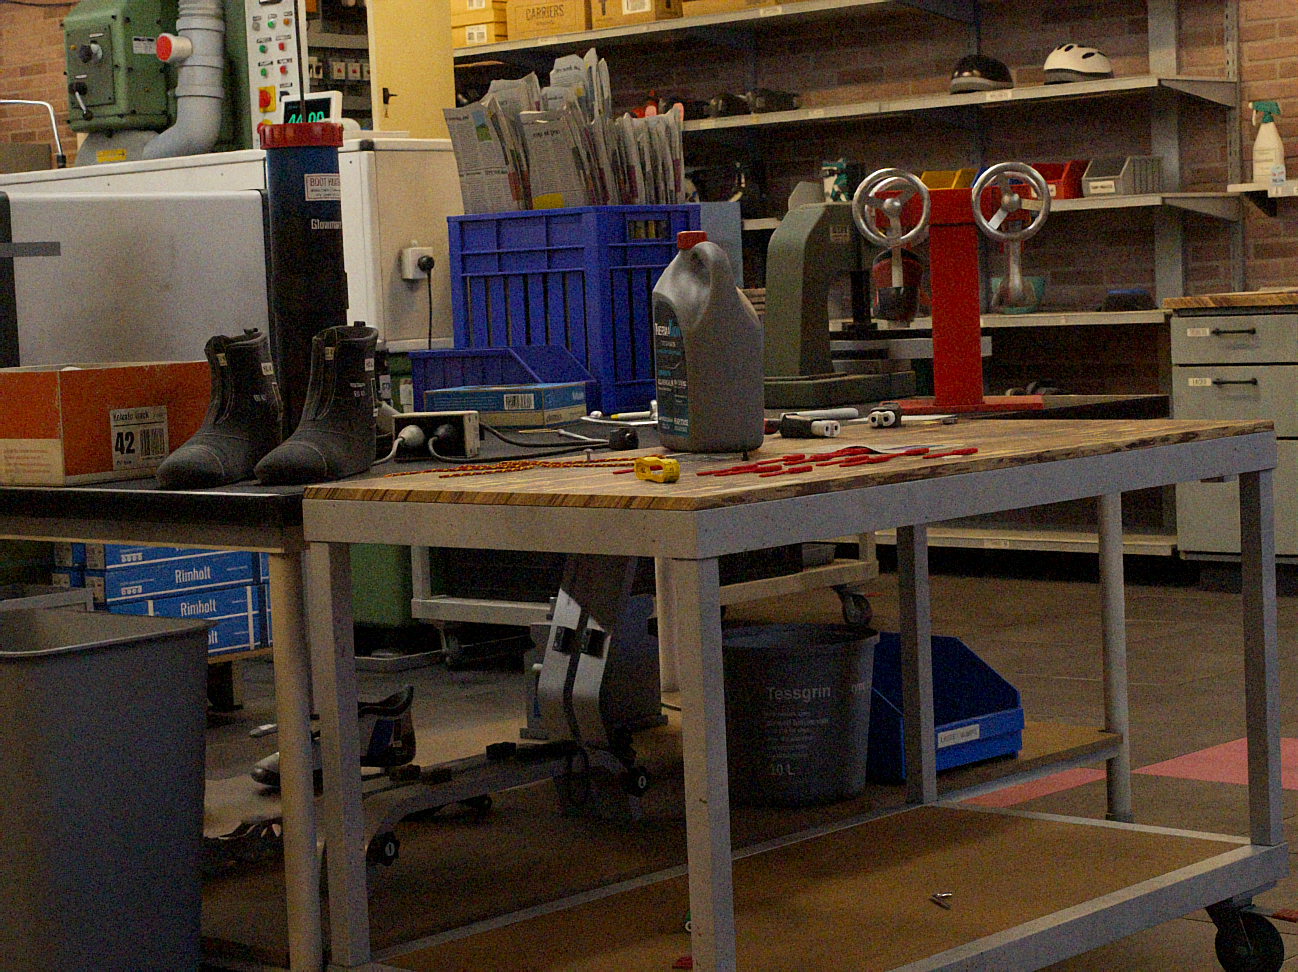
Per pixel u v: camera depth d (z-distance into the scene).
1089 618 7.884
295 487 3.514
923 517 3.243
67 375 3.735
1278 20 8.627
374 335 3.770
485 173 5.176
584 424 4.767
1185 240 8.913
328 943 3.582
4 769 3.280
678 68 10.328
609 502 3.031
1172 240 8.919
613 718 5.118
